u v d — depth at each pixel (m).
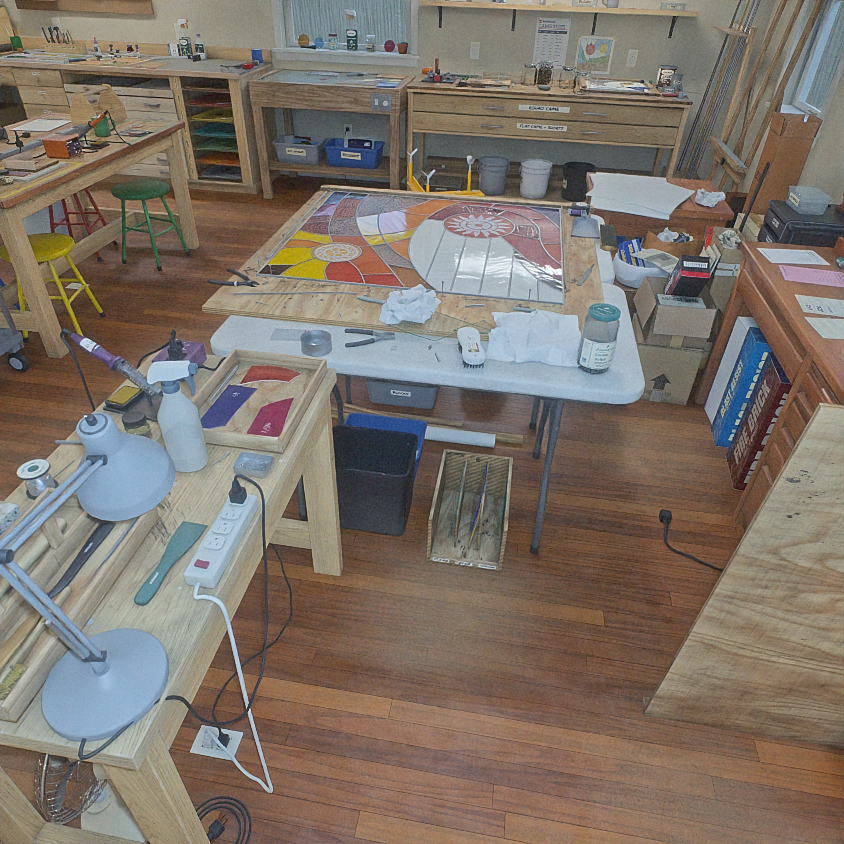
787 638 1.344
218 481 1.267
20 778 1.511
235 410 1.449
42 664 0.900
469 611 1.931
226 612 1.049
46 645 0.913
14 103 5.431
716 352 2.706
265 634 1.279
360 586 1.996
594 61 4.765
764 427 2.227
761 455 2.099
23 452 2.479
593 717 1.670
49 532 1.035
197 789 1.502
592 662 1.801
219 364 1.610
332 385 1.608
